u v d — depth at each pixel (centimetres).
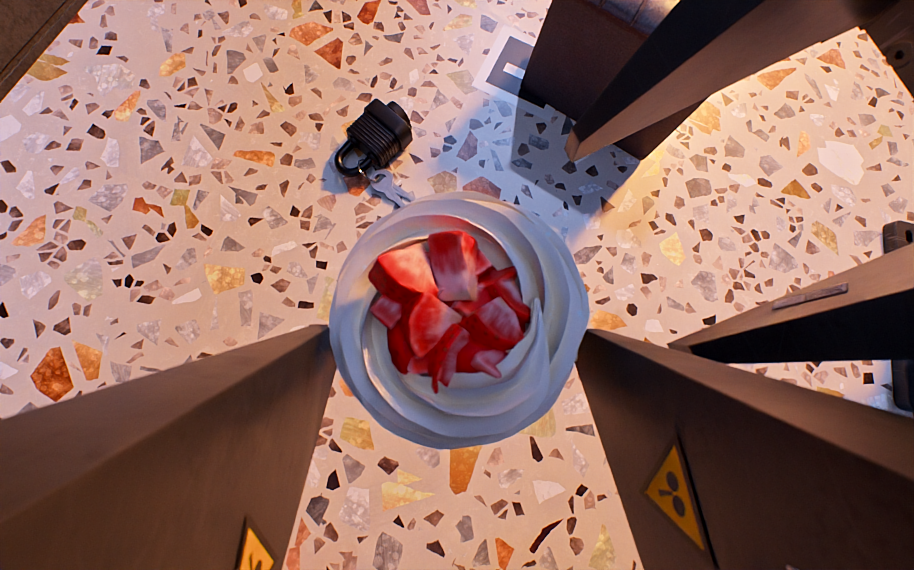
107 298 28.7
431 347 7.8
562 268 8.0
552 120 35.7
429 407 7.7
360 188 32.5
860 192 36.9
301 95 34.0
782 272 34.2
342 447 27.9
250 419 5.2
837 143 38.0
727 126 37.3
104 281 29.0
